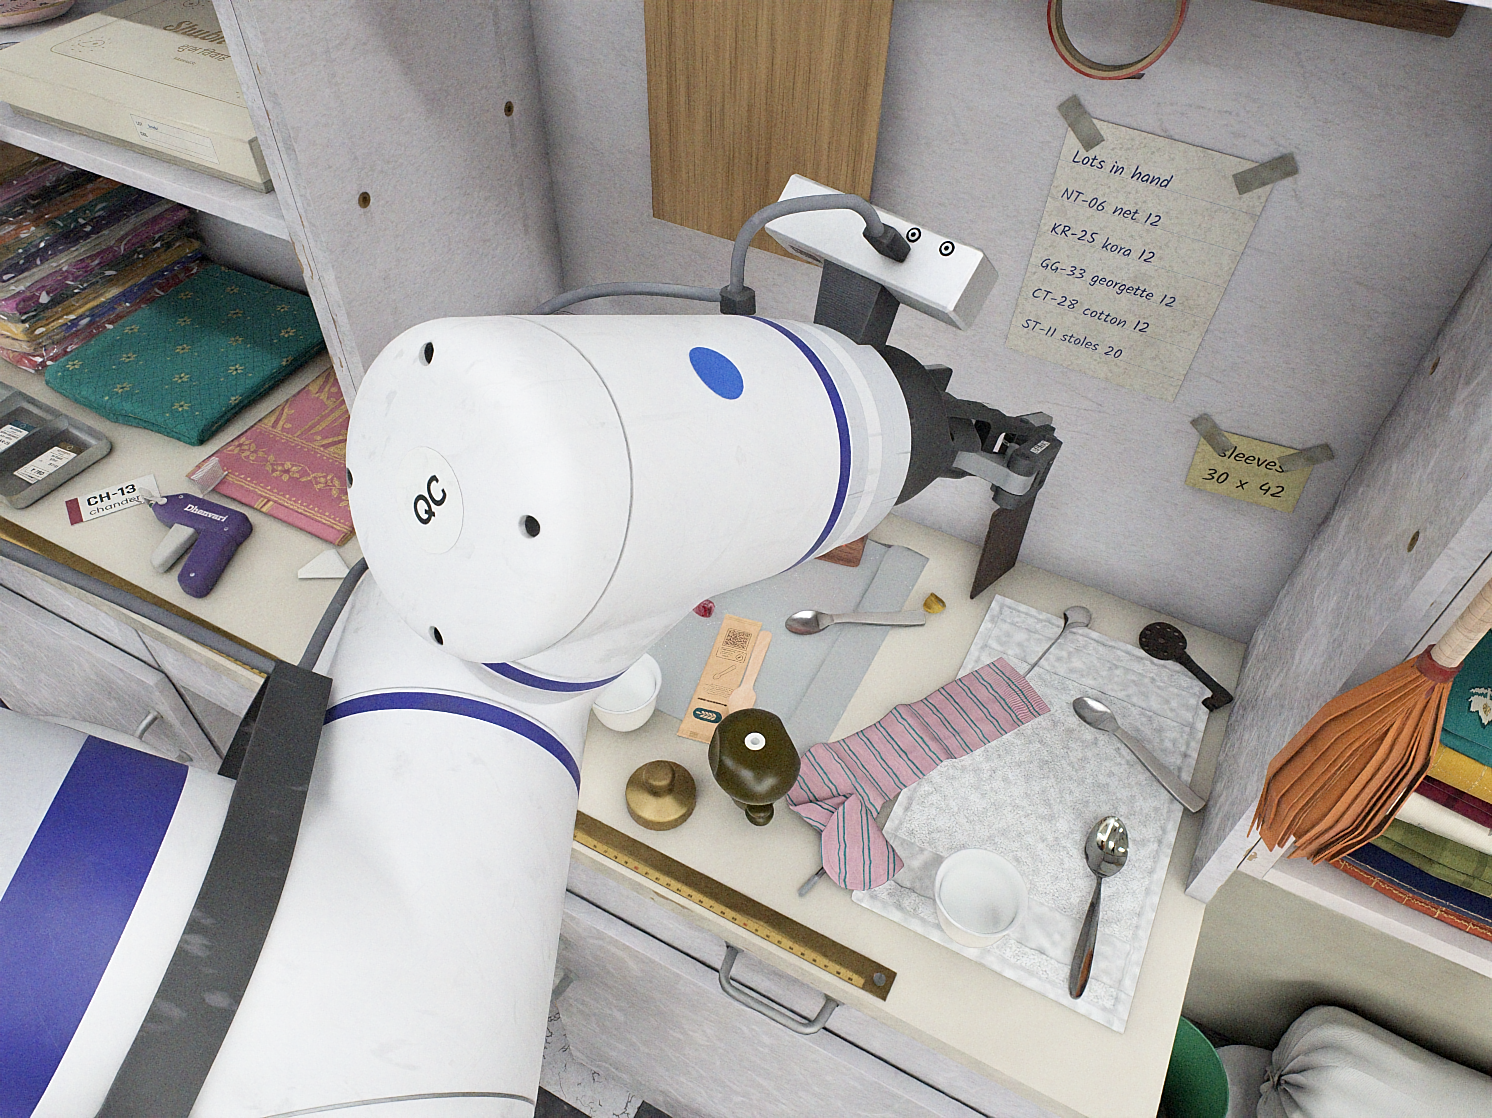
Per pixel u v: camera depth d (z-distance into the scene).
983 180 0.835
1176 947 0.813
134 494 1.120
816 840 0.867
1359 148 0.698
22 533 1.077
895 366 0.435
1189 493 0.937
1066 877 0.846
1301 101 0.696
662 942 0.991
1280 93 0.698
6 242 1.175
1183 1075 1.343
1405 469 0.685
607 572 0.283
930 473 0.455
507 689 0.356
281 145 0.761
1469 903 0.707
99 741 0.289
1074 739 0.936
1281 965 1.349
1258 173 0.735
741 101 0.850
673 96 0.877
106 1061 0.251
